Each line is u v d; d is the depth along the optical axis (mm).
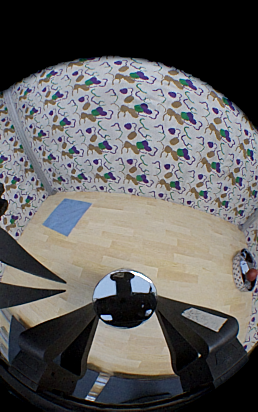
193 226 366
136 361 166
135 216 423
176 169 300
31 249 411
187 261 303
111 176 433
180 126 148
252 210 181
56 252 385
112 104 142
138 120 184
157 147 255
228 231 321
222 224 346
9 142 188
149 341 200
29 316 259
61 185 552
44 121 189
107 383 100
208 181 265
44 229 459
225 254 276
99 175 443
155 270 309
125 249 358
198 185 307
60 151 346
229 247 284
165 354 162
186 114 96
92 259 354
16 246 52
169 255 325
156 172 348
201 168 240
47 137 271
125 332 227
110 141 284
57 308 278
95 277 323
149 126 193
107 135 262
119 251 357
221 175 206
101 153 339
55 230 442
